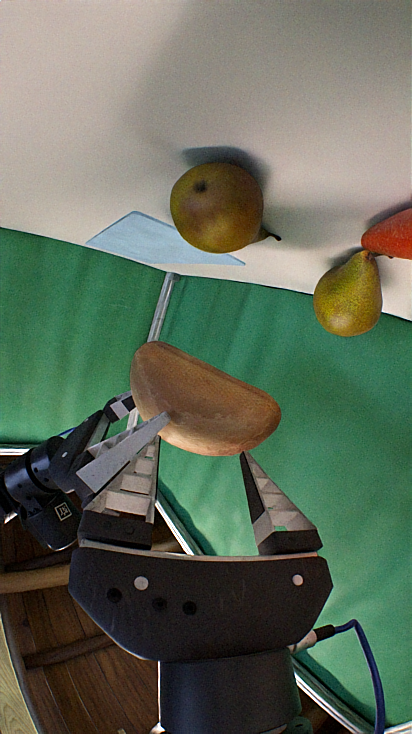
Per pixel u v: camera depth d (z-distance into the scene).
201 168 0.110
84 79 0.056
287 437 0.456
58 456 0.201
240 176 0.107
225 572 0.087
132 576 0.075
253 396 0.202
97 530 0.090
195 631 0.061
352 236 0.154
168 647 0.053
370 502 0.310
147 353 0.213
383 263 0.170
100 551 0.081
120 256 0.720
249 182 0.111
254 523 0.136
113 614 0.060
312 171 0.101
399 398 0.298
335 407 0.390
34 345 0.683
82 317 0.749
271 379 0.504
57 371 0.758
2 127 0.084
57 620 0.878
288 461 0.448
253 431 0.187
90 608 0.060
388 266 0.170
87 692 0.522
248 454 0.182
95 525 0.092
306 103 0.056
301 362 0.447
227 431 0.184
